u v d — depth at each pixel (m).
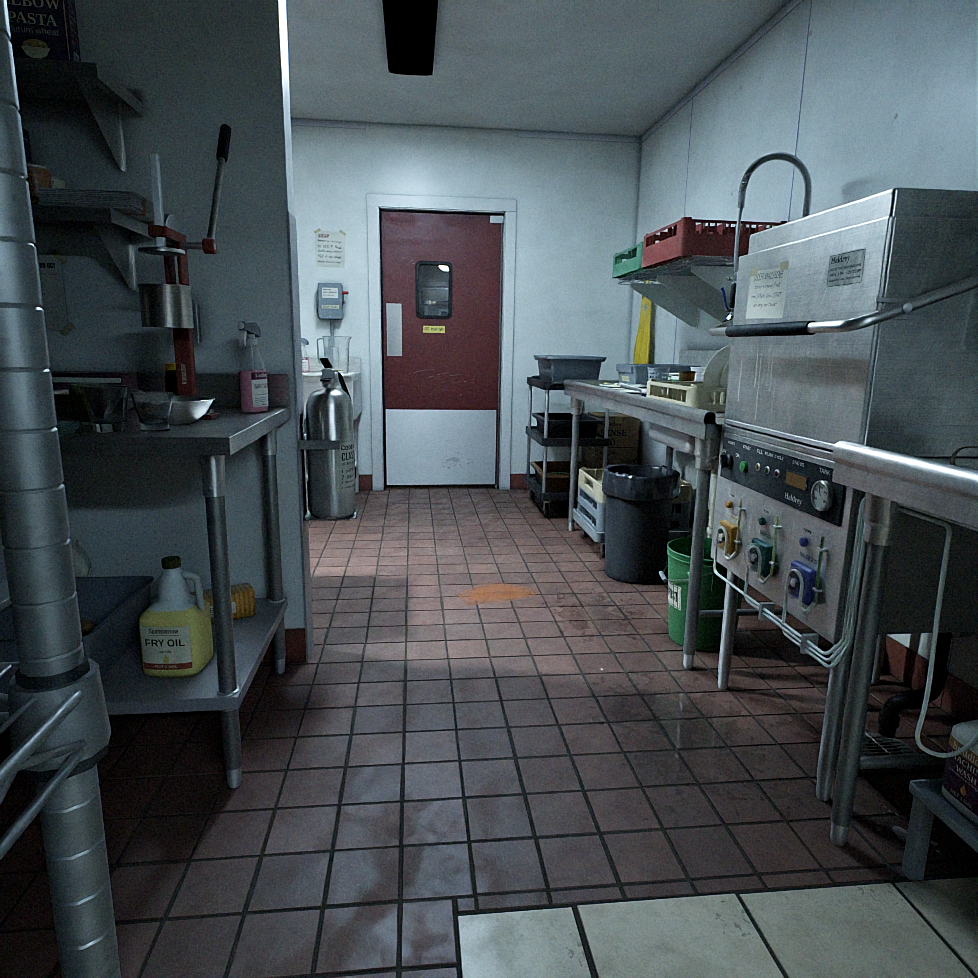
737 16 3.088
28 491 0.285
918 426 1.466
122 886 1.388
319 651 2.458
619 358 5.175
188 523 2.235
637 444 4.864
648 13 3.072
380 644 2.522
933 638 1.248
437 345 5.048
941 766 1.836
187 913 1.325
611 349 5.154
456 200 4.797
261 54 1.976
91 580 1.996
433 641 2.561
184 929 1.289
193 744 1.879
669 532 3.533
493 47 3.444
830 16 2.675
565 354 5.123
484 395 5.165
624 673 2.328
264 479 2.145
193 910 1.332
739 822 1.604
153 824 1.567
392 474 5.213
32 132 1.954
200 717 2.019
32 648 0.297
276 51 1.978
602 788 1.719
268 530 2.177
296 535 2.283
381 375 5.003
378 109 4.379
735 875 1.445
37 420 0.282
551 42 3.378
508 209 4.848
